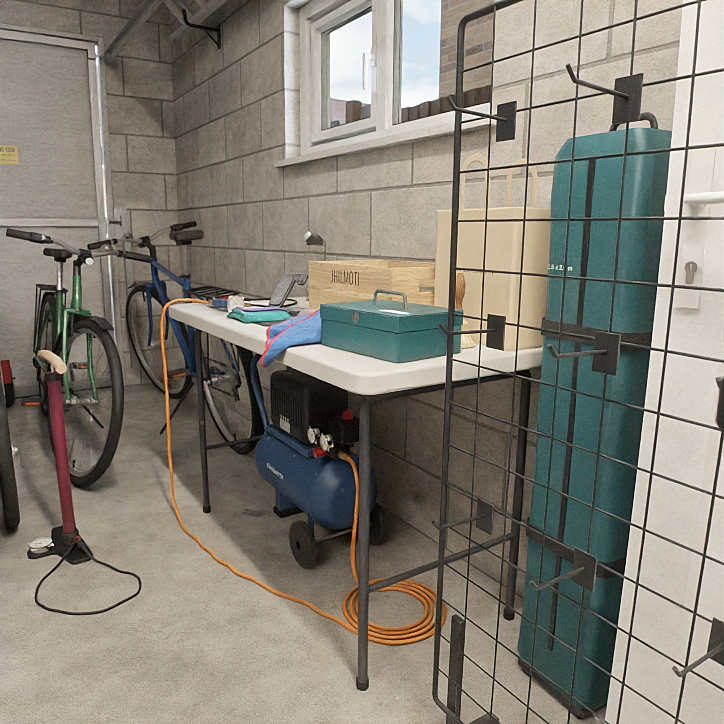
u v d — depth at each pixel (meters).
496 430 1.660
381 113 2.059
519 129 1.478
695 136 0.813
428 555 1.865
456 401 1.788
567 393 1.155
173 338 4.010
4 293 3.441
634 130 0.987
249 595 1.647
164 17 3.615
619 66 1.236
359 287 1.525
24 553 1.839
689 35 0.803
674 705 0.963
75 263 2.449
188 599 1.624
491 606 1.605
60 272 2.899
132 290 3.490
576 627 1.187
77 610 1.564
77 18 3.363
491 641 1.464
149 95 3.653
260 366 2.999
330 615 1.546
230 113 2.987
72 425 3.087
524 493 1.596
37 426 3.063
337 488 1.719
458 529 1.842
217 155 3.193
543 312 1.293
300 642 1.457
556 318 1.160
